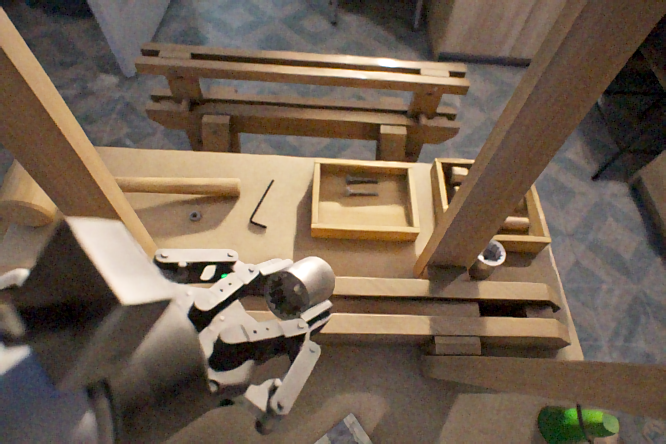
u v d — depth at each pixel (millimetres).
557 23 294
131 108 1764
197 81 819
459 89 793
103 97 1784
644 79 2179
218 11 2183
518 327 447
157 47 767
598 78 307
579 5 273
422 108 867
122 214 418
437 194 583
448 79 789
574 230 1621
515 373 295
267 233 550
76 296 125
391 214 574
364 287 457
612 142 1906
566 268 1526
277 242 544
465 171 591
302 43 2098
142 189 541
